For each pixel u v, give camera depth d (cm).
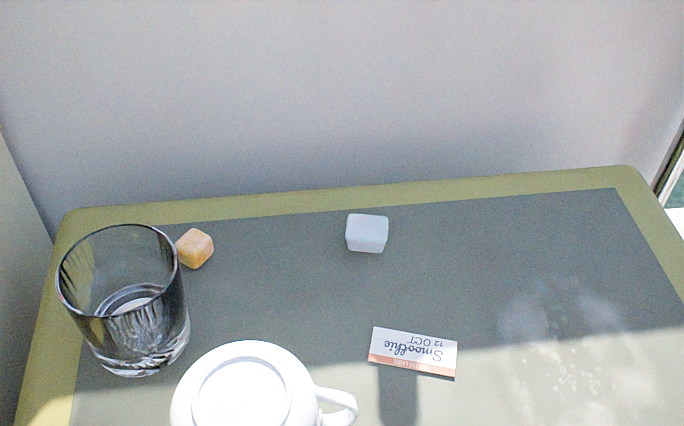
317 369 50.1
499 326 53.2
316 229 60.4
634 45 69.8
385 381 49.5
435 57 67.6
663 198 81.5
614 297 55.4
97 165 72.3
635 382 49.7
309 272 56.8
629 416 47.7
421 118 73.4
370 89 69.5
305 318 53.4
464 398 48.6
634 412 48.0
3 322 61.6
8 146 68.7
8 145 68.7
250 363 42.5
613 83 73.3
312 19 62.5
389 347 51.3
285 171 76.6
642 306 54.8
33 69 62.5
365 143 75.0
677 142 75.5
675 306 54.8
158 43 62.3
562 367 50.6
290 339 52.0
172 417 40.4
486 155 79.1
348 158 76.4
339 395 43.6
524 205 63.1
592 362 50.9
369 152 76.1
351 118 72.0
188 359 50.6
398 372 50.0
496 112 74.2
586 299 55.2
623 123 78.2
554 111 75.3
